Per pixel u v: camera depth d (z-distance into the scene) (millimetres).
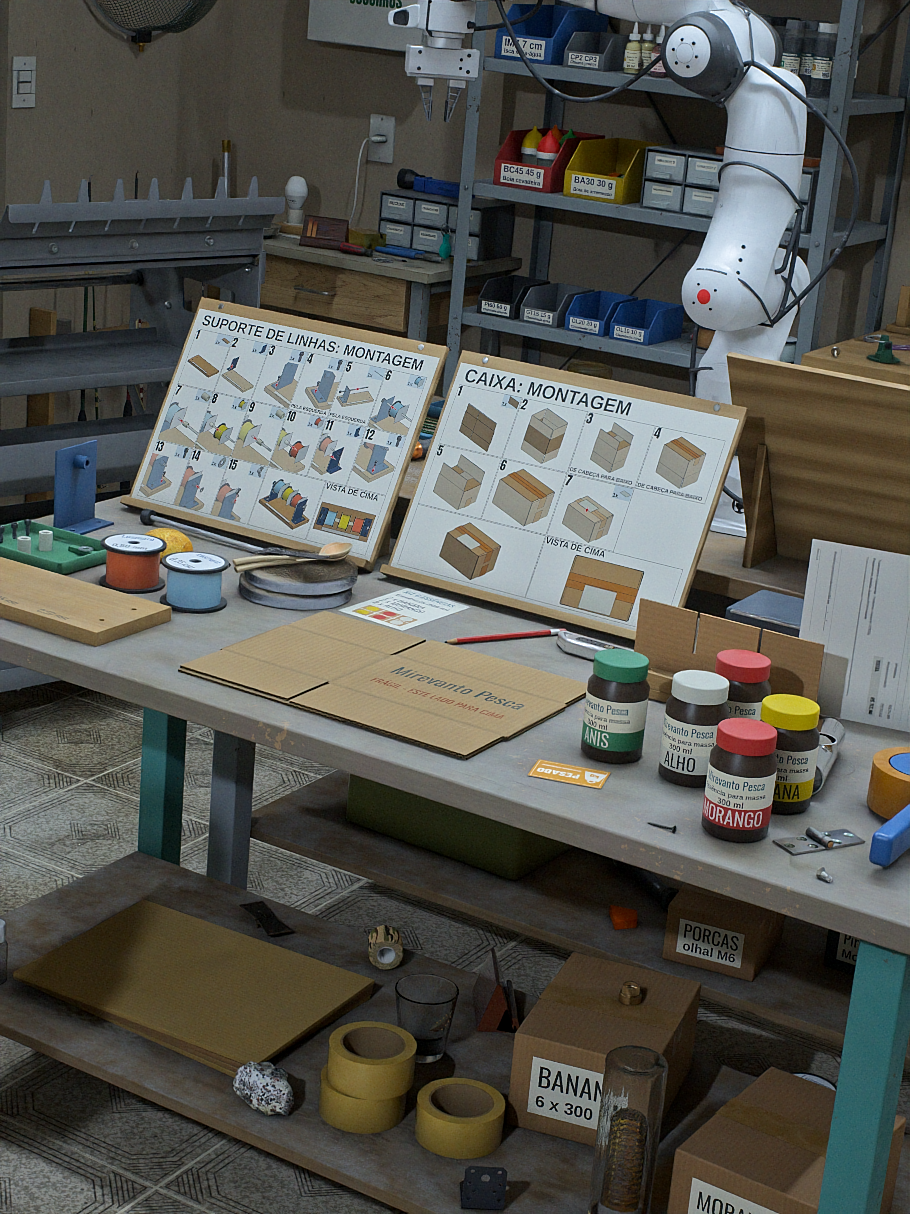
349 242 5360
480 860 3439
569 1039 2681
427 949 3649
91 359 4494
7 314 5242
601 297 5062
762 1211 2412
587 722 2355
